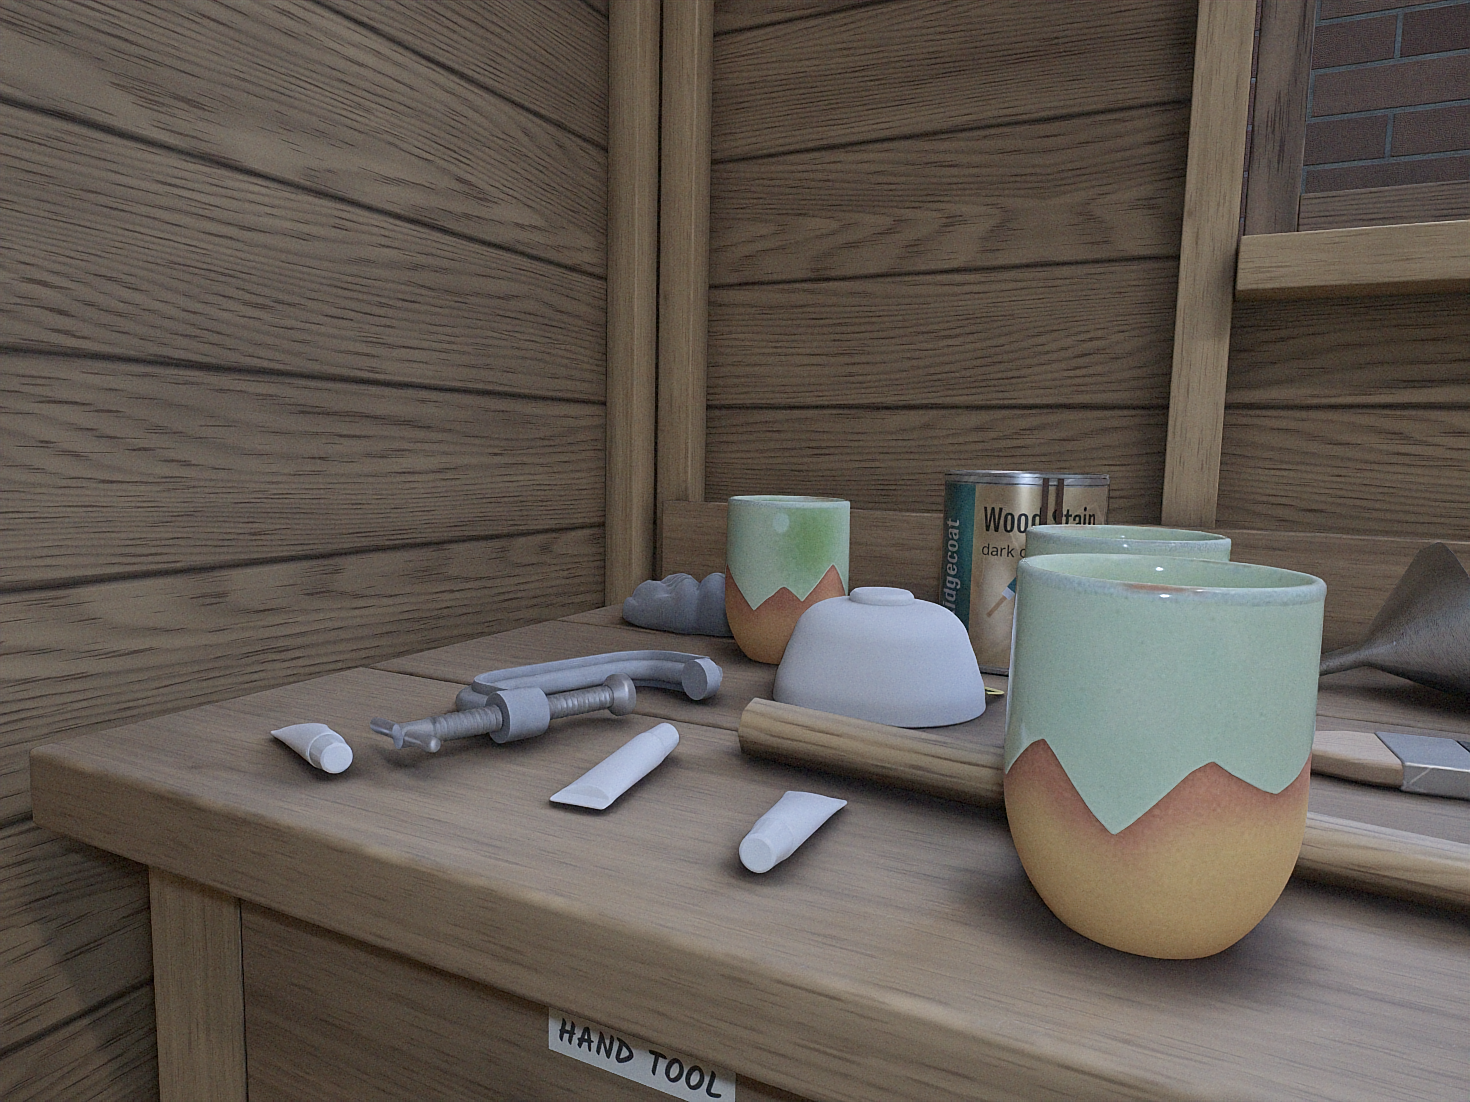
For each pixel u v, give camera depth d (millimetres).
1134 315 762
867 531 824
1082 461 790
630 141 874
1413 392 684
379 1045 382
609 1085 330
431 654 633
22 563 470
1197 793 245
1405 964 268
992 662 611
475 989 355
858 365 870
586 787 373
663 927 280
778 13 874
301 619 619
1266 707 244
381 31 644
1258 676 242
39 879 487
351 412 644
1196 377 716
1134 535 446
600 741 454
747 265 911
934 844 343
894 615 504
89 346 491
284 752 428
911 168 832
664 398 927
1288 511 726
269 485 591
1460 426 673
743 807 375
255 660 591
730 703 527
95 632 504
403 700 519
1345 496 708
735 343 925
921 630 497
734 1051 269
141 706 529
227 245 555
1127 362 767
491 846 333
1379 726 509
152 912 456
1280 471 726
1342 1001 249
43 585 479
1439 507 683
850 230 862
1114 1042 229
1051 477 590
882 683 488
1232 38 686
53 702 487
